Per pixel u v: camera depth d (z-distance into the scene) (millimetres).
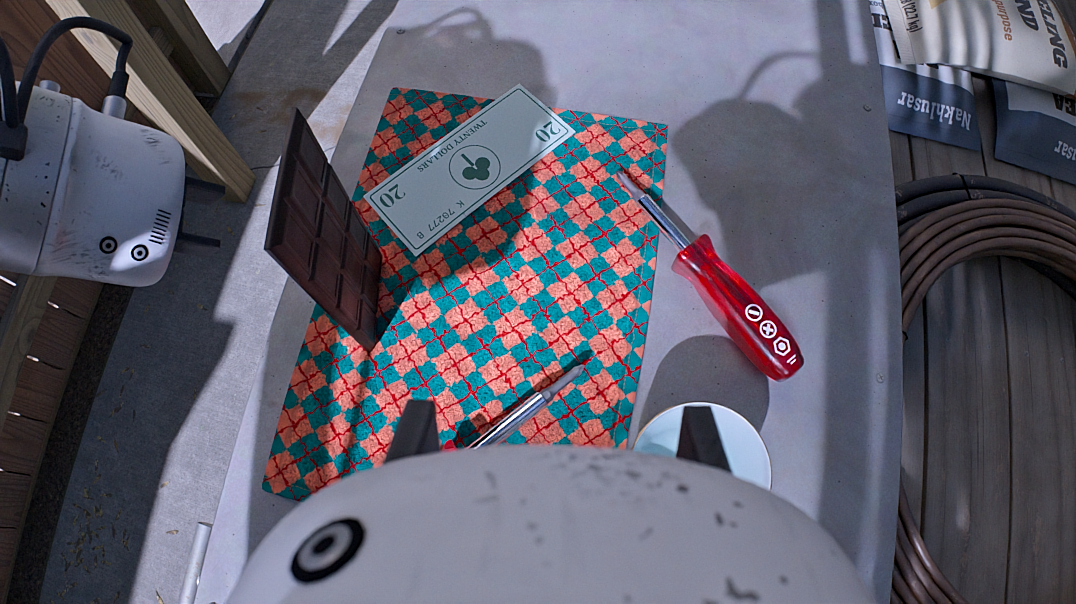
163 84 1139
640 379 393
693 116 471
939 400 884
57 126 189
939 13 986
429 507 51
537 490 52
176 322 1445
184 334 1432
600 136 460
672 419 342
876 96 481
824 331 402
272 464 370
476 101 475
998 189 941
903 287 817
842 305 409
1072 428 852
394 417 382
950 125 1060
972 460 843
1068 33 970
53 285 1245
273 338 407
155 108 1163
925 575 657
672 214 438
